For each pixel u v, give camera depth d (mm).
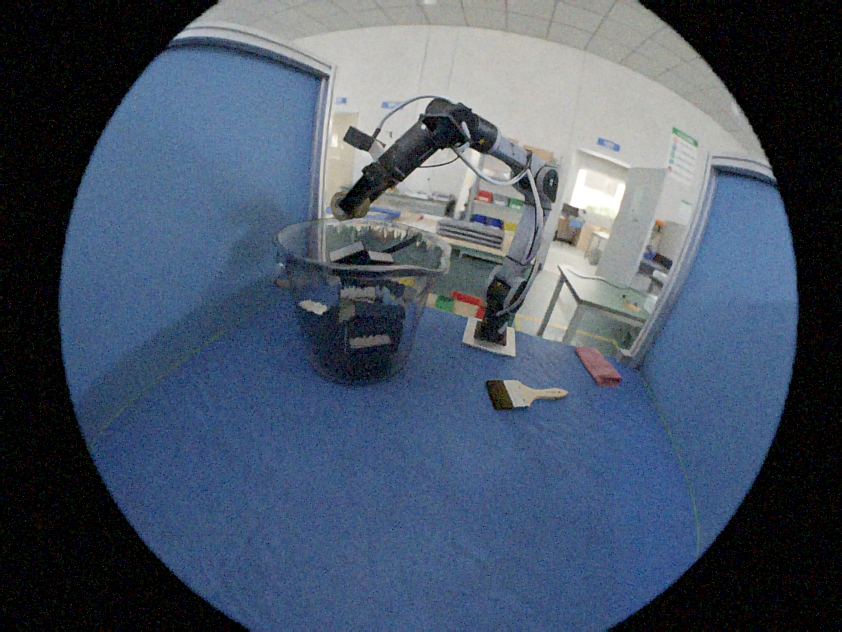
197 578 123
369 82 3551
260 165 512
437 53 3132
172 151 294
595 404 535
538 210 443
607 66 2558
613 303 1239
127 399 292
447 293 2851
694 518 246
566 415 499
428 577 227
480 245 1732
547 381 590
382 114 3769
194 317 451
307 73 511
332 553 234
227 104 357
